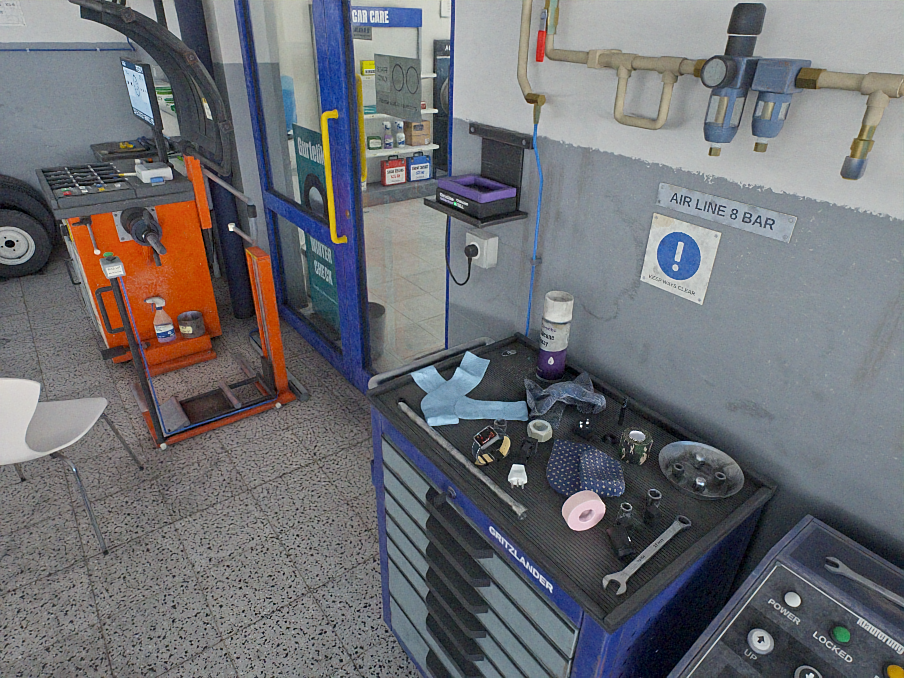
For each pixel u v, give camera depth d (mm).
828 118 878
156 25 2134
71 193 2694
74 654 1760
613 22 1122
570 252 1387
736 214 1032
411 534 1325
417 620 1459
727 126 927
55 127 4406
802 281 977
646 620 920
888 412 928
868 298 904
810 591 874
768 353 1061
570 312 1279
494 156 1495
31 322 3584
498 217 1418
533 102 1259
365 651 1792
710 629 880
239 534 2179
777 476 1118
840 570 892
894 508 962
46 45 4178
